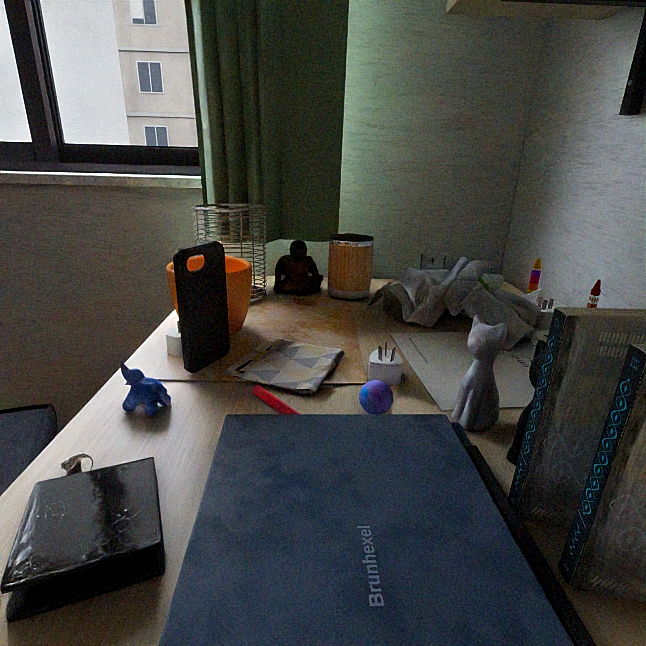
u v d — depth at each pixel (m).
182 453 0.388
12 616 0.245
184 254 0.466
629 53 0.632
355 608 0.233
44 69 0.950
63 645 0.235
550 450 0.302
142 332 1.108
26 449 0.769
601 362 0.273
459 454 0.358
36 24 0.919
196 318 0.503
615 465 0.239
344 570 0.255
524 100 0.917
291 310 0.747
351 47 0.878
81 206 0.990
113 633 0.242
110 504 0.305
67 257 1.034
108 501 0.309
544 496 0.317
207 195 0.850
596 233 0.698
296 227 0.882
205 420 0.437
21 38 0.898
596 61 0.707
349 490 0.316
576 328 0.269
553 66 0.838
